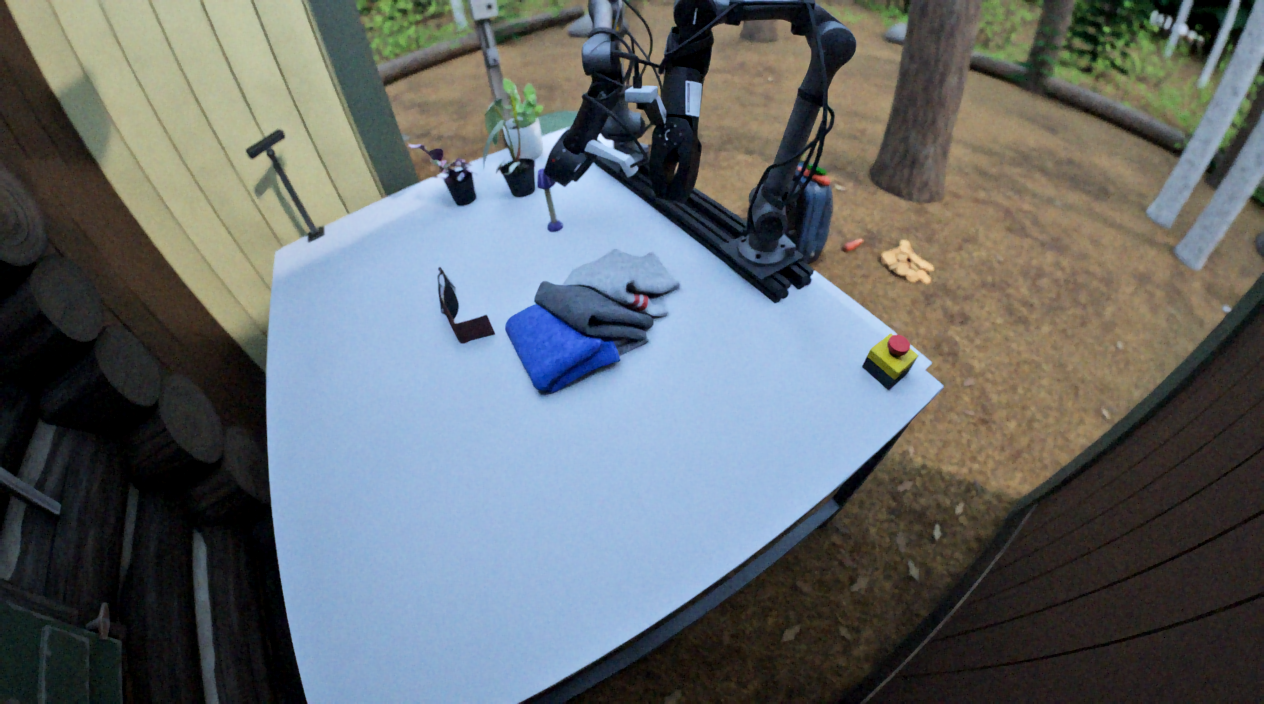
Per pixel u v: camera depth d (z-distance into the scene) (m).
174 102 0.833
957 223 2.375
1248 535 0.225
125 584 0.471
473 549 0.616
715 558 0.594
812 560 1.263
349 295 1.031
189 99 0.857
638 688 1.063
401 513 0.655
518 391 0.807
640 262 0.990
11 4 0.365
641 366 0.828
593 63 0.793
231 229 1.156
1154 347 1.641
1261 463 0.263
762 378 0.793
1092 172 2.917
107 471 0.499
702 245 1.052
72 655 0.255
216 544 0.746
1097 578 0.473
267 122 1.045
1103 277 2.013
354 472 0.705
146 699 0.369
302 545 0.612
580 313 0.780
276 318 1.000
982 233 2.306
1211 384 0.505
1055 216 2.433
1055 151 3.152
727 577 1.254
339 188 1.312
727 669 1.082
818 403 0.749
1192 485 0.390
